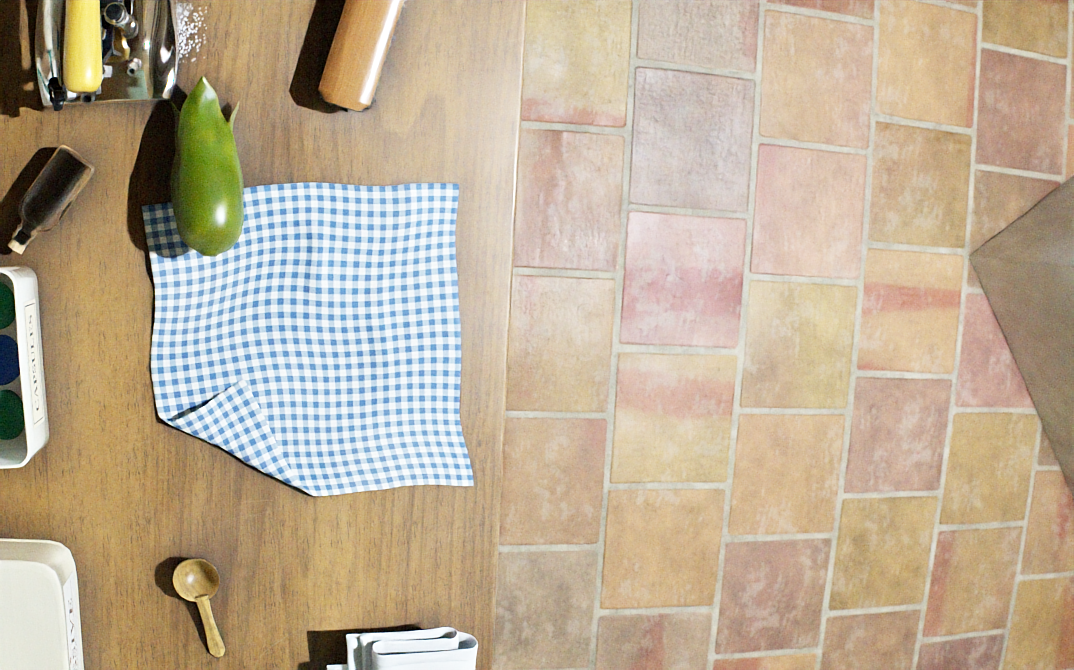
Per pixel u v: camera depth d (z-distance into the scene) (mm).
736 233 1967
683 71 1896
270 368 937
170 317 908
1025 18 2036
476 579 1011
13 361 867
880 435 2103
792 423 2053
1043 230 1966
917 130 2018
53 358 893
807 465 2076
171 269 901
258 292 924
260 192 909
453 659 942
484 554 1008
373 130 924
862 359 2066
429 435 978
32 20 842
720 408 2015
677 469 2015
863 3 1952
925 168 2034
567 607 2011
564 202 1887
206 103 854
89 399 905
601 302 1931
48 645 862
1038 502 2225
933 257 2068
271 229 918
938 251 2070
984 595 2231
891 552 2154
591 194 1895
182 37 873
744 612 2098
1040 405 2156
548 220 1886
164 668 957
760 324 2006
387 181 934
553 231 1891
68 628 882
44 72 840
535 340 1915
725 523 2057
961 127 2040
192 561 938
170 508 936
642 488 2007
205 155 839
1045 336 1979
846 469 2098
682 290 1961
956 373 2124
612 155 1892
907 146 2018
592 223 1904
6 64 843
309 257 926
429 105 931
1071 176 2117
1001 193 2083
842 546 2124
